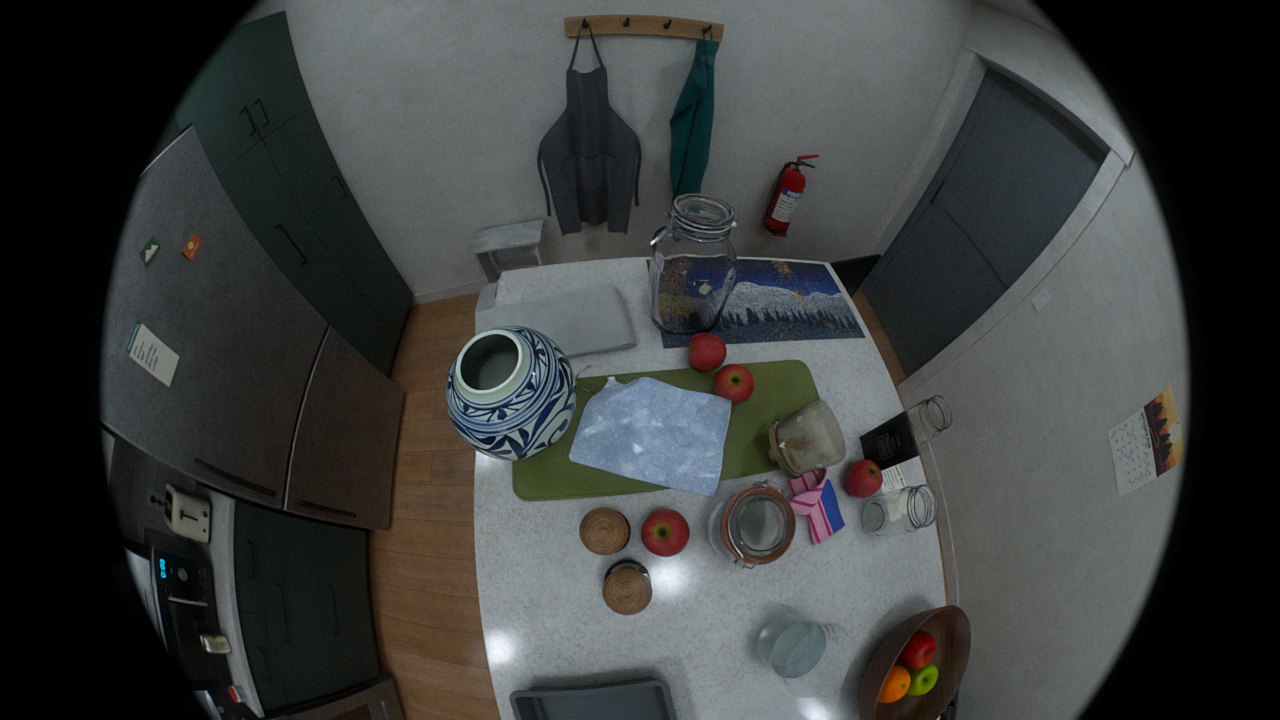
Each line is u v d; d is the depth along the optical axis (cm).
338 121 57.0
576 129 100.7
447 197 119.2
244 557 29.3
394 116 71.1
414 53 49.7
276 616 31.9
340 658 51.2
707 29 63.0
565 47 69.6
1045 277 50.0
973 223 91.2
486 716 75.4
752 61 78.4
